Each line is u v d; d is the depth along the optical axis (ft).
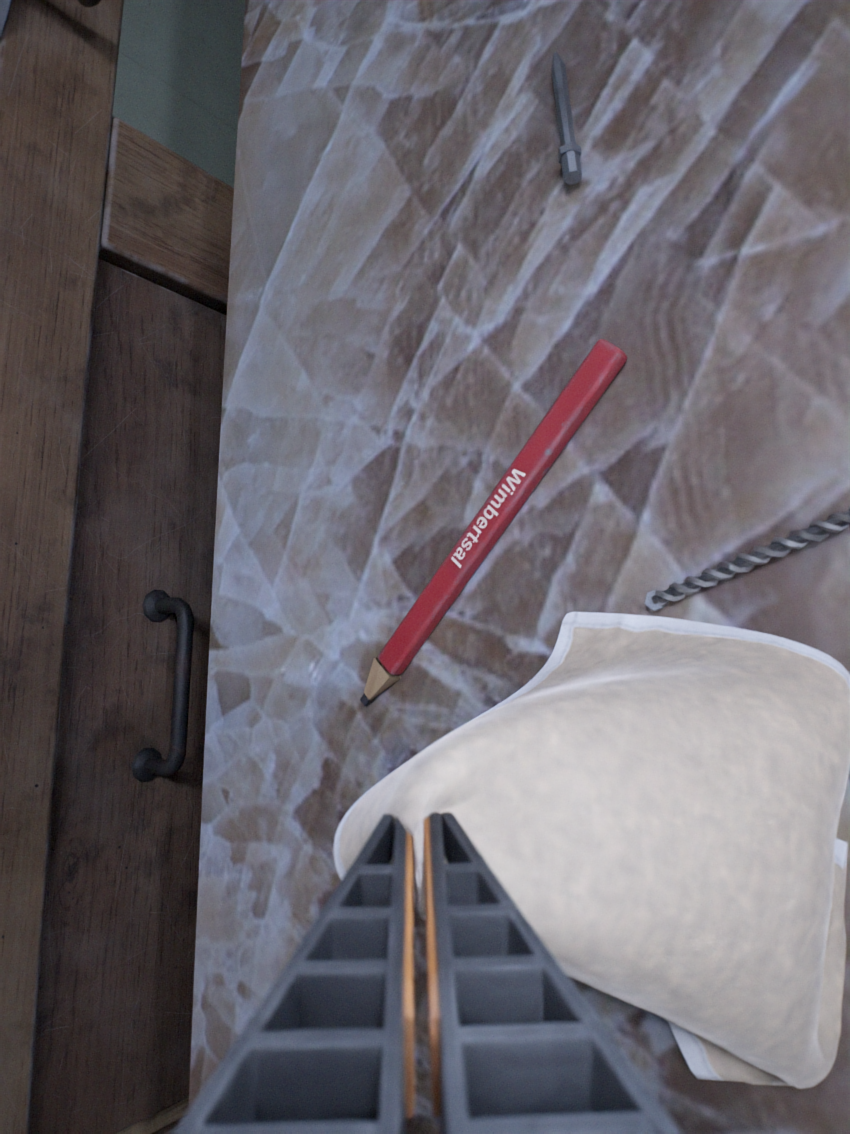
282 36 1.344
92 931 1.411
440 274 1.034
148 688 1.540
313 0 1.299
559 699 0.548
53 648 1.353
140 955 1.484
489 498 0.908
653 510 0.803
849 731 0.614
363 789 1.010
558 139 0.937
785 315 0.741
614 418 0.844
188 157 2.660
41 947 1.337
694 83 0.830
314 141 1.247
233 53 2.889
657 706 0.562
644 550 0.804
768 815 0.537
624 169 0.873
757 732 0.571
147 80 2.545
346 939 0.326
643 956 0.486
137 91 2.511
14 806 1.281
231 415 1.299
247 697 1.183
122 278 1.553
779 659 0.665
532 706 0.530
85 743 1.427
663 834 0.499
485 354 0.969
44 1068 1.323
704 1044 0.695
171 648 1.589
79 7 1.470
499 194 0.986
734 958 0.509
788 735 0.578
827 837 0.564
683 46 0.844
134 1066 1.457
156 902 1.520
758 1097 0.672
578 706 0.539
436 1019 0.263
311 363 1.183
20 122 1.364
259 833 1.129
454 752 0.457
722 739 0.555
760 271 0.761
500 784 0.469
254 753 1.157
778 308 0.746
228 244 1.731
